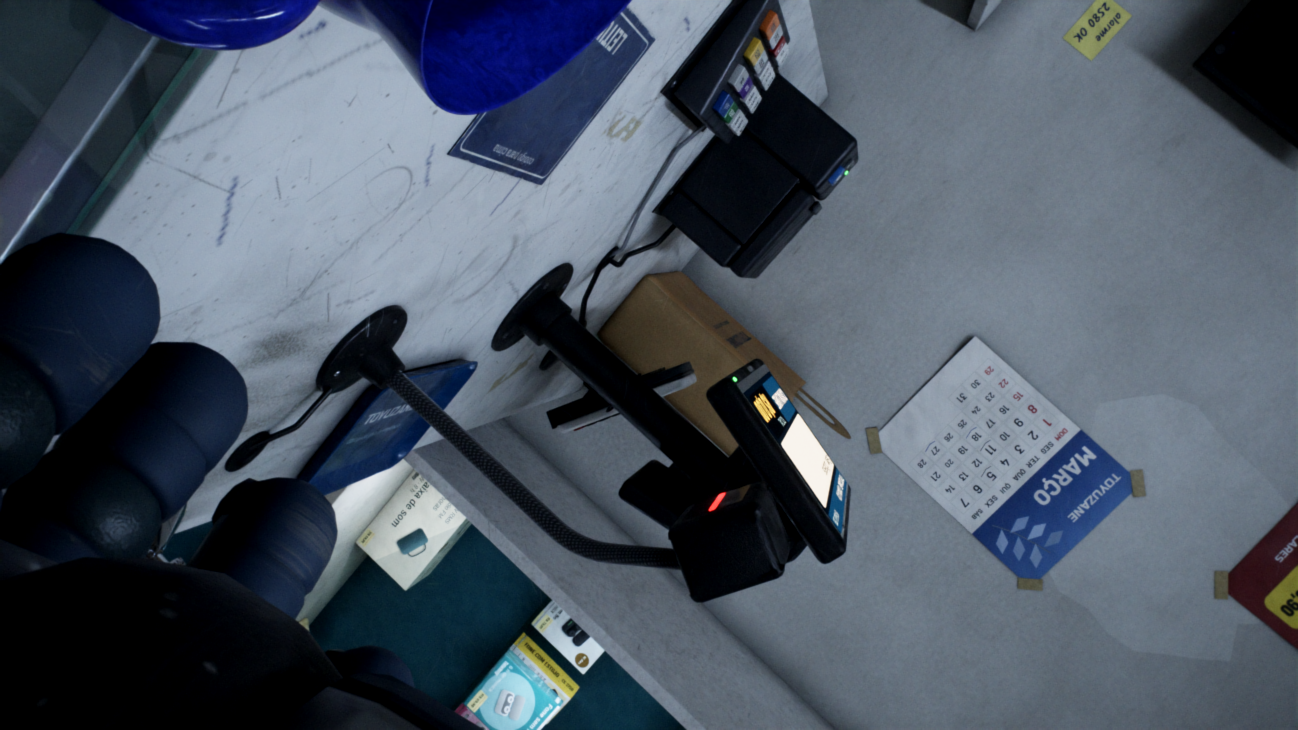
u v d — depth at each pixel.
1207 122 1.404
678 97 0.843
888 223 1.495
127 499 0.102
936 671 1.522
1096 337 1.449
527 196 0.746
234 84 0.392
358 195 0.535
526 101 0.619
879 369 1.511
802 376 1.534
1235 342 1.414
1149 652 1.462
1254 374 1.412
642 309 1.340
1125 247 1.434
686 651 1.400
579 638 1.507
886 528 1.523
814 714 1.544
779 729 1.410
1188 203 1.415
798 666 1.563
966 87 1.463
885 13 1.478
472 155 0.612
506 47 0.288
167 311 0.469
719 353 1.321
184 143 0.393
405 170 0.558
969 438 1.489
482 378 1.031
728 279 1.547
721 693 1.371
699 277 1.556
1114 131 1.428
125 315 0.096
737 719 1.341
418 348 0.797
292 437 0.716
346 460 0.846
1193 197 1.413
